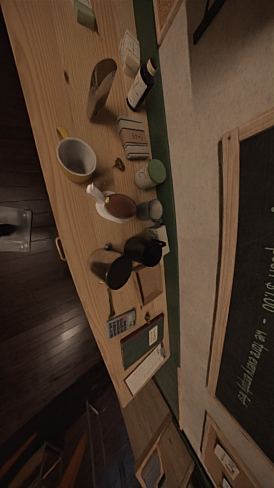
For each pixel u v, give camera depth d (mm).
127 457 2149
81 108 305
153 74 294
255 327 290
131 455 2231
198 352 533
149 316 559
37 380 1042
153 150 455
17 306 909
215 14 206
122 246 445
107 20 307
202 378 549
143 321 565
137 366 580
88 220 362
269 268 243
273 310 250
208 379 483
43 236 976
